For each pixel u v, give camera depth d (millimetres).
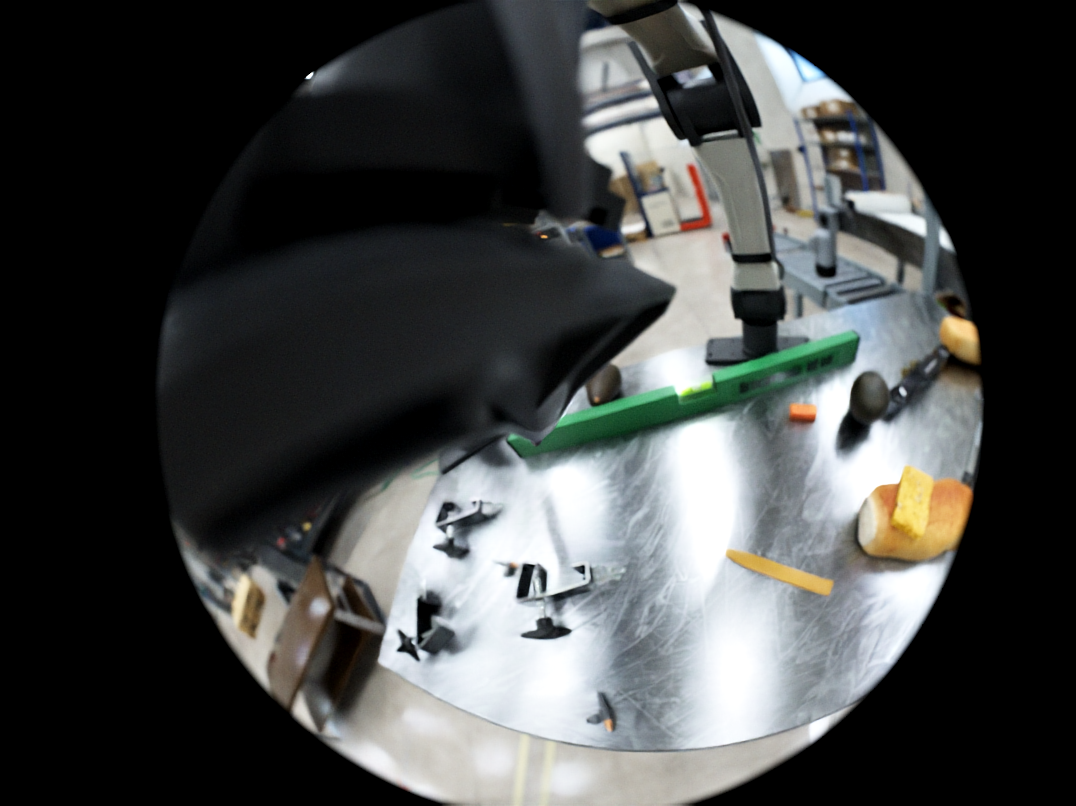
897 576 93
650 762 327
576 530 325
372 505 2000
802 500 218
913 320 231
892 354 237
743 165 161
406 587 344
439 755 418
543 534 339
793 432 276
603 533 307
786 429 284
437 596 316
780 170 3107
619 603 237
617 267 63
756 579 191
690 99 124
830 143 1304
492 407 61
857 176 1422
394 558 1441
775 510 229
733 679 131
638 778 281
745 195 189
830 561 158
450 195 55
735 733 85
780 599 164
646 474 341
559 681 189
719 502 270
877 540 118
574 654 209
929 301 213
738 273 279
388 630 285
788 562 184
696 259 2884
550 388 81
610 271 56
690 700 132
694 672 153
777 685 104
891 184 909
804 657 109
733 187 188
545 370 77
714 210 4885
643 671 173
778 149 2734
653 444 371
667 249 3583
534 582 269
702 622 187
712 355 427
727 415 346
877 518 125
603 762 369
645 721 130
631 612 225
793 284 1051
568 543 315
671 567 243
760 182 153
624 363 1932
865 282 728
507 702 178
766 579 186
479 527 388
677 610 207
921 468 131
